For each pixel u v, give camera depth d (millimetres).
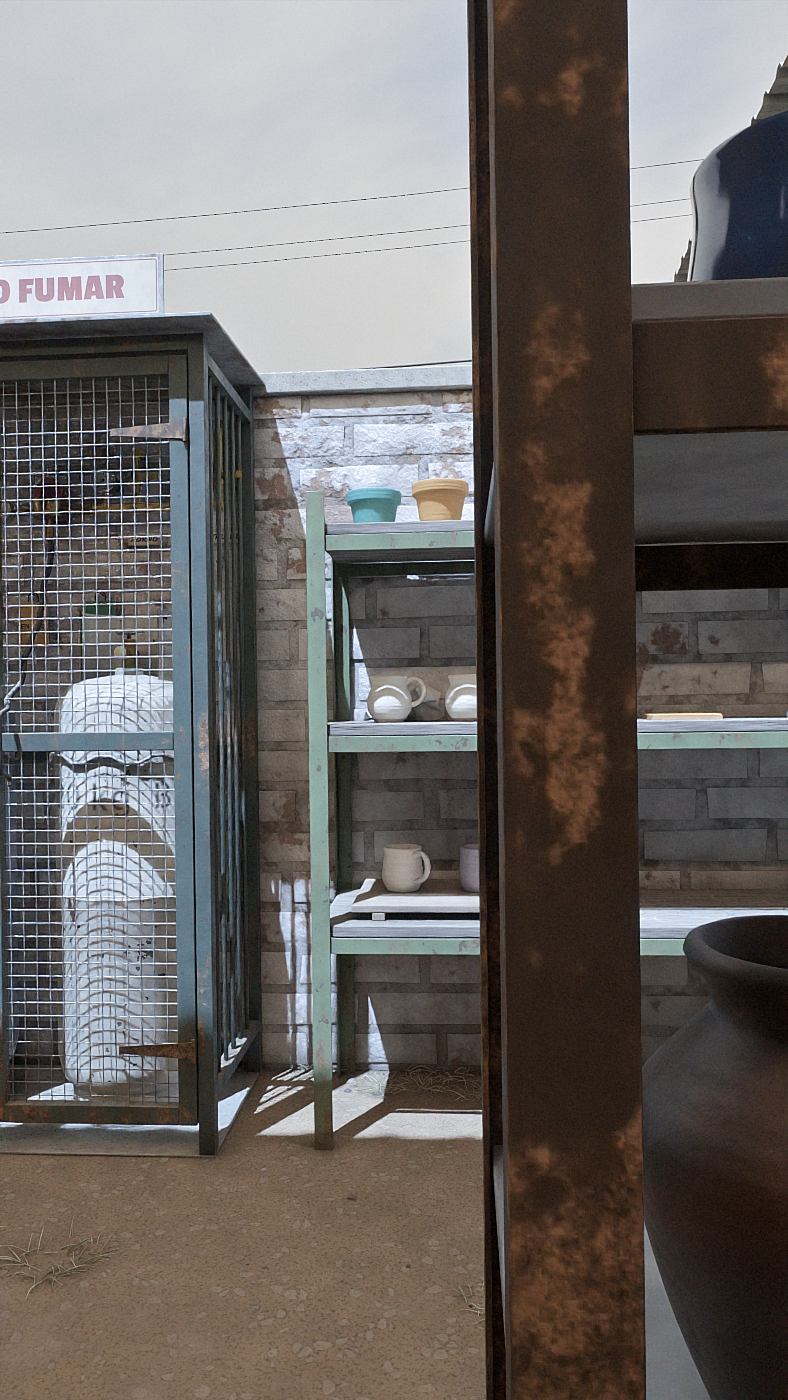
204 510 1758
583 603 247
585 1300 247
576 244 247
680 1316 369
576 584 247
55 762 1931
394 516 1983
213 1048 1760
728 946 408
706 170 352
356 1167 1718
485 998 593
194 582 1759
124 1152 1777
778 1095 336
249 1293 1353
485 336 623
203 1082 1760
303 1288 1363
